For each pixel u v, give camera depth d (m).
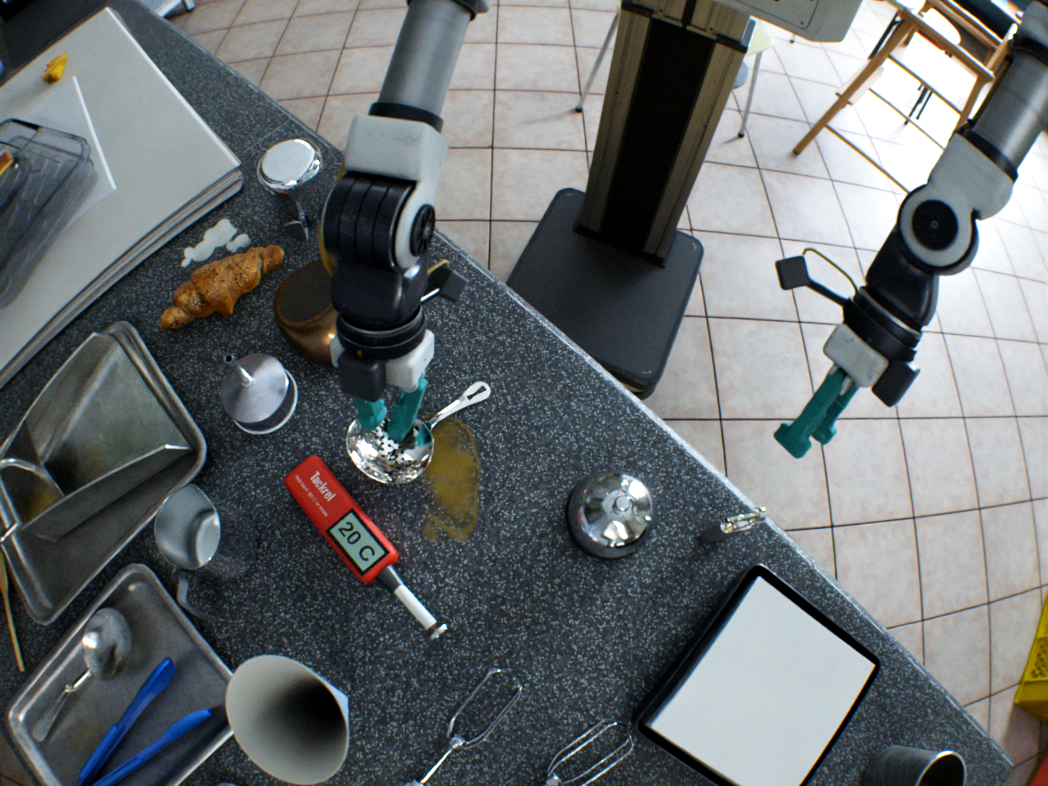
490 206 1.779
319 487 0.543
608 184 1.271
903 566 1.411
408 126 0.364
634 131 1.103
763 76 2.125
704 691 0.468
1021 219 1.980
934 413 1.590
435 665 0.511
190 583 0.522
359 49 2.071
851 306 0.400
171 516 0.485
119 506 0.543
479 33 2.122
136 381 0.593
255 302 0.640
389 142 0.368
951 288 1.779
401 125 0.365
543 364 0.625
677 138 1.070
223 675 0.476
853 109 2.105
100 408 0.579
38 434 0.523
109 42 0.834
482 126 1.908
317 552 0.544
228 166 0.696
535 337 0.636
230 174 0.693
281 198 0.621
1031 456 1.548
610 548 0.525
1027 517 1.465
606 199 1.318
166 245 0.668
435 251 0.672
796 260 0.423
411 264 0.409
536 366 0.624
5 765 1.033
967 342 1.698
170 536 0.485
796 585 0.547
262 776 0.456
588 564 0.552
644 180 1.212
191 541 0.531
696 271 1.429
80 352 0.550
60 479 0.544
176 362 0.609
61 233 0.656
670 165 1.141
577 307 1.374
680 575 0.550
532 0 2.237
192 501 0.503
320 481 0.544
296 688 0.398
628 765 0.480
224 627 0.509
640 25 0.876
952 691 1.264
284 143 0.617
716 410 1.563
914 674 0.508
